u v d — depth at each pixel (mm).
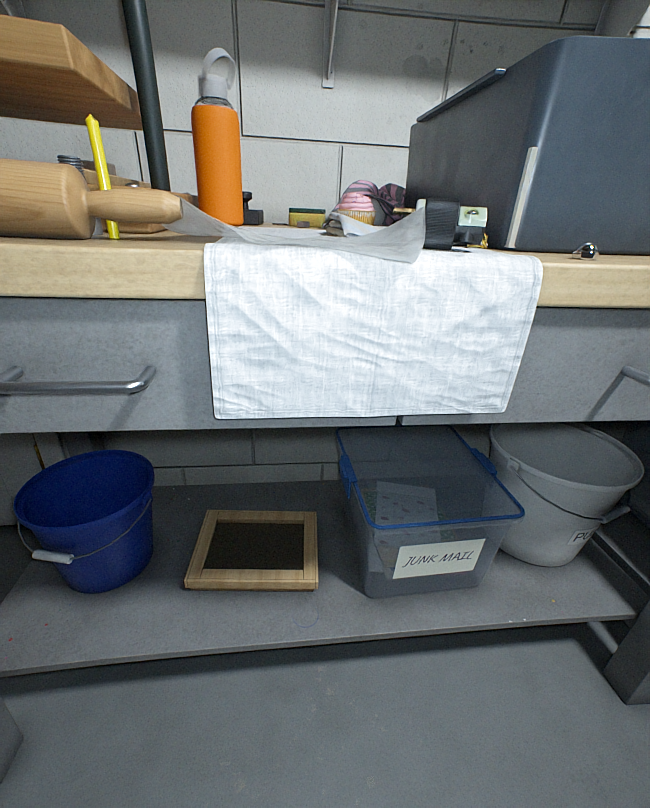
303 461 1149
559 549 814
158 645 667
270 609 735
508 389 368
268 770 681
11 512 1118
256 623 709
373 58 731
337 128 775
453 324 330
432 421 401
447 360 345
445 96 771
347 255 303
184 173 781
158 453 1081
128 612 717
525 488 778
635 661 774
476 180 464
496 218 427
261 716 749
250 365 327
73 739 712
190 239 374
